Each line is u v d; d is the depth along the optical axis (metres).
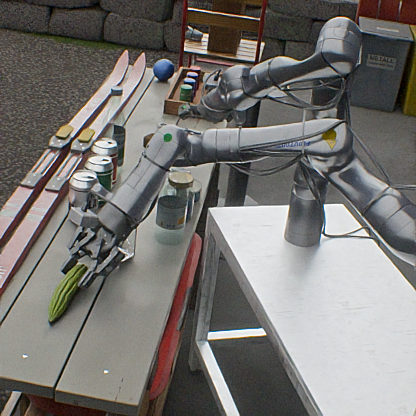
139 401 1.362
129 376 1.414
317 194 2.126
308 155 1.580
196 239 2.592
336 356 1.782
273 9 5.307
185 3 4.053
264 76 1.843
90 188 1.811
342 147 1.563
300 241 2.188
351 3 5.210
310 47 5.373
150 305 1.611
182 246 1.827
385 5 5.057
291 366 1.768
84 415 1.967
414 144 4.550
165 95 2.665
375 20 5.035
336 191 3.886
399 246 1.515
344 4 5.220
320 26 5.306
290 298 1.966
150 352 1.480
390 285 2.072
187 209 1.902
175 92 2.687
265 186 3.842
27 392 1.379
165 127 1.624
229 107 2.016
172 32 5.473
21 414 2.133
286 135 1.588
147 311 1.592
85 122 2.319
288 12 5.292
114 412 1.366
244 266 2.071
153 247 1.808
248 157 1.615
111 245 1.599
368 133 4.612
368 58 4.830
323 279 2.060
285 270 2.077
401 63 4.814
